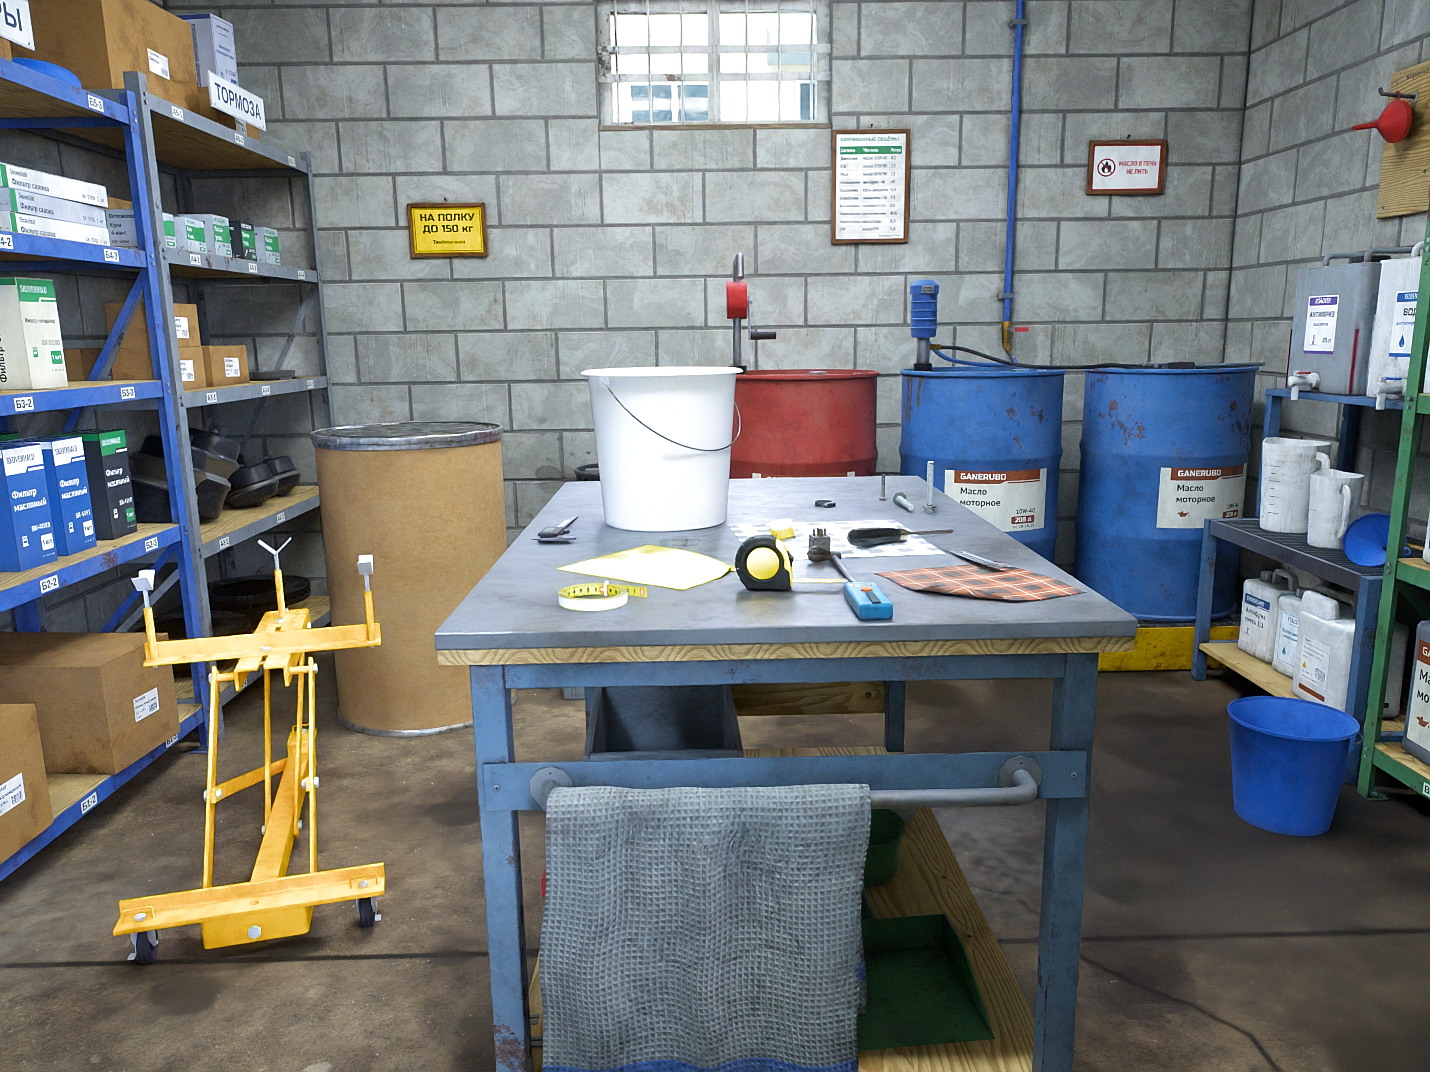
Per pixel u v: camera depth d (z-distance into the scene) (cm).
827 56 402.3
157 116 298.5
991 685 349.7
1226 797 264.3
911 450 369.7
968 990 152.9
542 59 391.8
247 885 204.8
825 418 349.0
